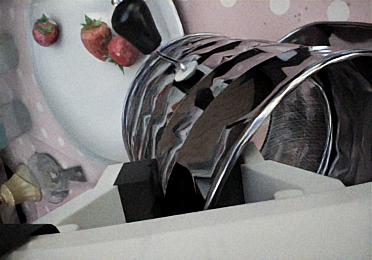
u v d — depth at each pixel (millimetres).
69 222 65
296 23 236
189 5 280
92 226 71
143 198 80
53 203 535
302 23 234
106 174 86
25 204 670
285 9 237
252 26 256
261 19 250
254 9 250
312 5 225
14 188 565
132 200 80
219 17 269
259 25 252
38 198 599
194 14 281
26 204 667
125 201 80
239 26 262
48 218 65
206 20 276
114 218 77
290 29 240
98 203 73
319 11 224
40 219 65
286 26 241
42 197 601
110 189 76
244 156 81
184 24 290
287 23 240
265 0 243
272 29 248
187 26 289
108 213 75
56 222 63
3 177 618
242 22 259
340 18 218
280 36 246
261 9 247
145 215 81
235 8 258
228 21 266
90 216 71
